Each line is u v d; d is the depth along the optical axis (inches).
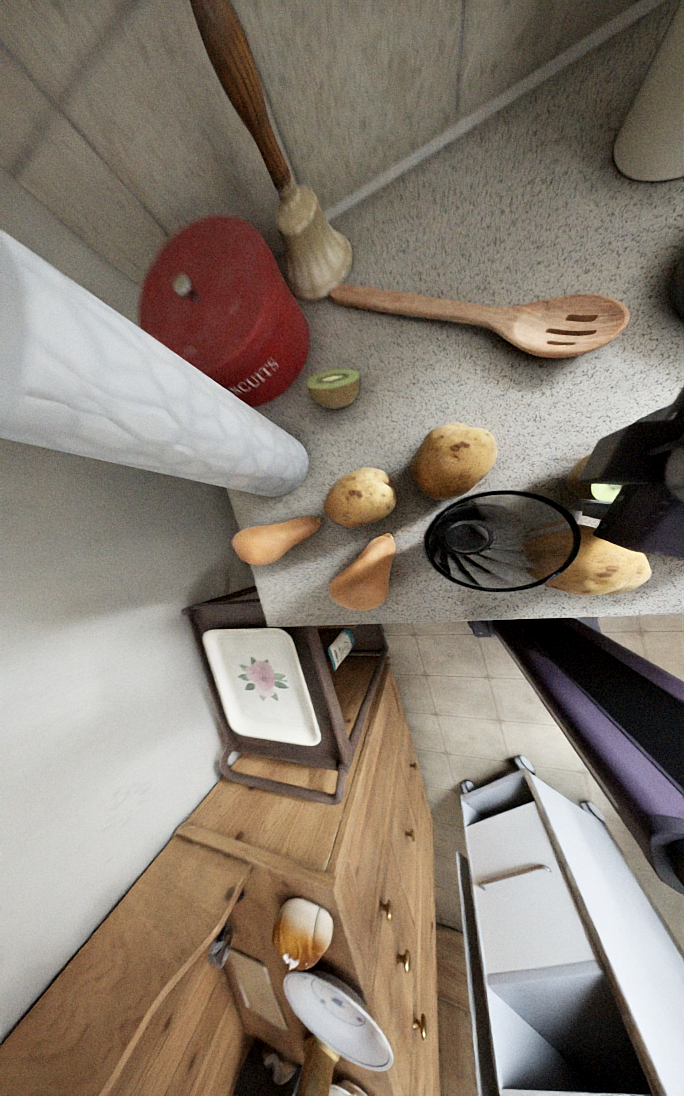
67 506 21.67
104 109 7.08
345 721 33.71
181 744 25.50
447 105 7.89
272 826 22.05
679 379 7.59
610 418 8.22
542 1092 20.34
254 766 28.69
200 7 5.13
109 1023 13.51
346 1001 17.93
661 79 5.93
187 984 20.52
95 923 17.70
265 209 9.63
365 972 18.20
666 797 10.61
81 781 18.67
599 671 19.26
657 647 36.34
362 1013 17.55
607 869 31.87
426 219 9.08
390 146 8.55
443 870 53.28
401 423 10.34
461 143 8.46
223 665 26.42
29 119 7.06
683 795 10.57
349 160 8.72
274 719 25.40
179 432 6.09
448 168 8.67
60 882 16.75
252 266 8.32
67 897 16.87
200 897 18.08
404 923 26.82
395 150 8.65
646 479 3.95
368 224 9.70
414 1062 22.17
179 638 27.84
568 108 7.54
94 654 21.02
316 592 12.81
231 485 9.71
